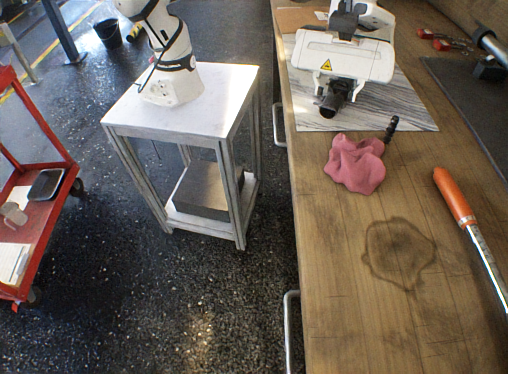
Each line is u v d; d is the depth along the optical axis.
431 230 0.396
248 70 0.966
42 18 4.113
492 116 0.536
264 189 1.582
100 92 2.322
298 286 1.243
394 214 0.417
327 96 0.541
